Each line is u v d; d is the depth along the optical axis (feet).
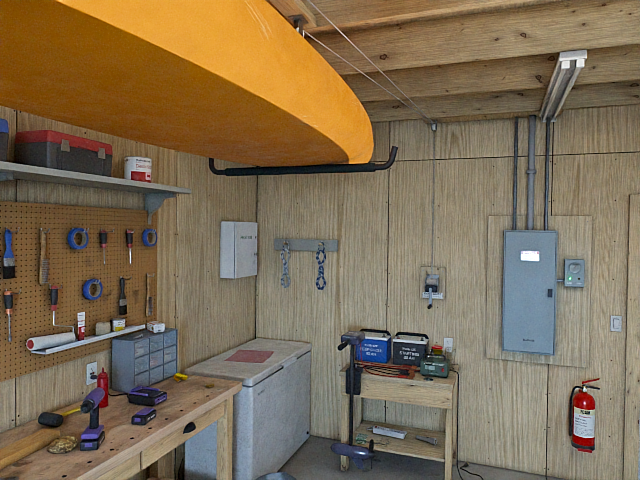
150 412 7.785
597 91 10.971
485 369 12.550
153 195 10.042
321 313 14.115
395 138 13.307
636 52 8.989
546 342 11.661
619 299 11.485
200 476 10.973
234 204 13.558
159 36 2.453
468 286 12.676
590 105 11.023
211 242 12.506
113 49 2.455
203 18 2.524
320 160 6.087
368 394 11.802
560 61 7.747
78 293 8.469
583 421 11.275
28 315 7.575
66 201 8.293
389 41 8.578
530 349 11.786
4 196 7.254
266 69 3.200
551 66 9.487
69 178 7.274
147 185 8.755
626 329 11.407
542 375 12.082
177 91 3.070
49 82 2.841
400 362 12.628
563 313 11.851
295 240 14.311
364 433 12.721
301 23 6.659
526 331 11.813
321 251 13.835
